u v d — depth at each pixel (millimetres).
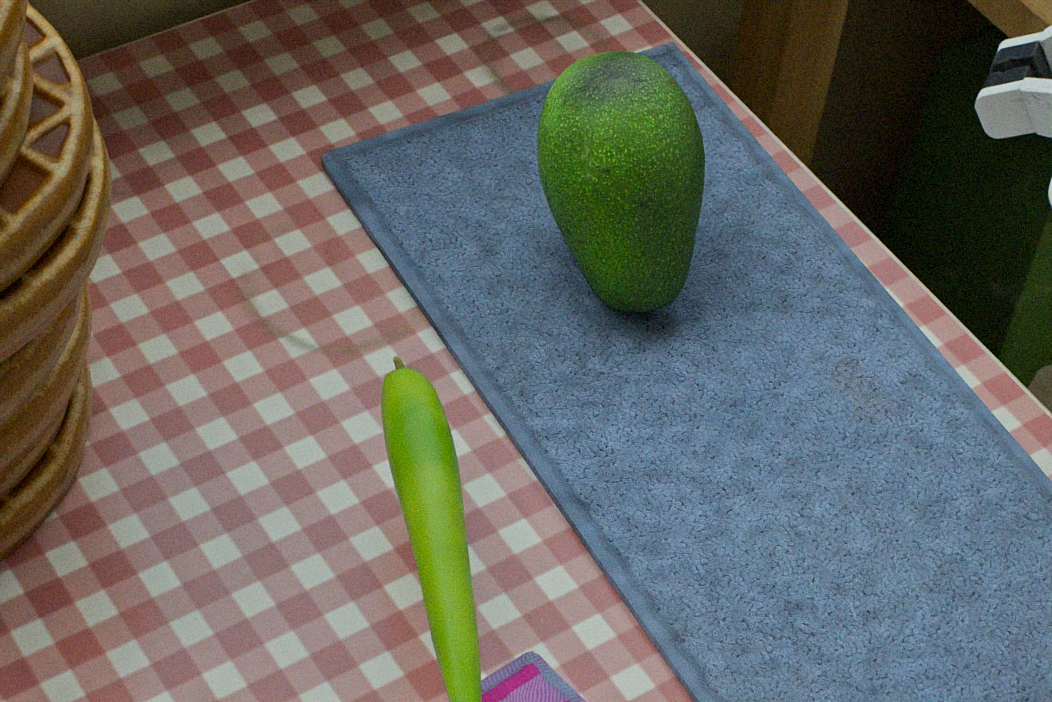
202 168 891
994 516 800
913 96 1389
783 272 873
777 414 824
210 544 769
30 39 716
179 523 774
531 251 869
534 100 927
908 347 852
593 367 831
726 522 788
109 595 752
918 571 781
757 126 934
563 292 856
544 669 745
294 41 946
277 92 924
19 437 730
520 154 905
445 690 738
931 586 777
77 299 726
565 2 978
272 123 912
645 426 814
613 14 975
